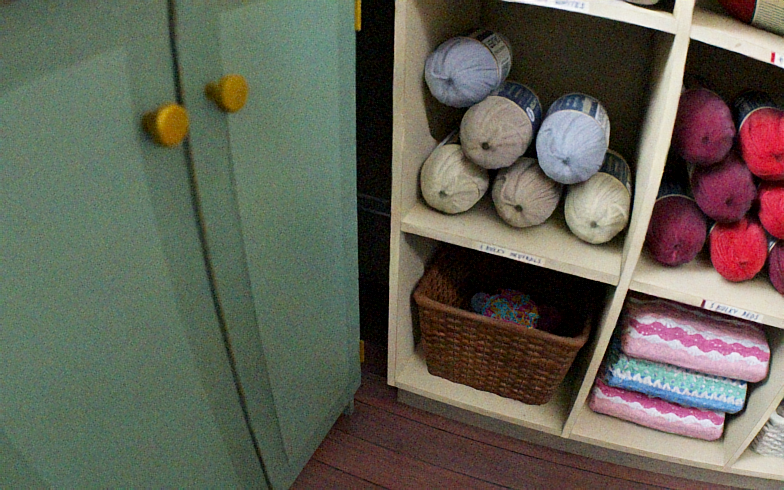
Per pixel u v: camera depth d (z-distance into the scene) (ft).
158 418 1.435
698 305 2.072
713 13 2.203
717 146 1.779
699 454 2.537
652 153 1.923
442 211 2.626
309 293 2.215
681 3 1.532
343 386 2.847
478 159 2.269
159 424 1.443
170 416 1.490
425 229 2.505
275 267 1.913
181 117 1.161
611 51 2.756
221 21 1.311
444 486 2.839
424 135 2.562
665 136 1.807
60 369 1.049
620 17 1.668
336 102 2.032
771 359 2.285
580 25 2.760
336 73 1.971
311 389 2.457
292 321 2.130
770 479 2.425
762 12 1.977
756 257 1.930
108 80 1.022
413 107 2.334
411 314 3.115
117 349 1.233
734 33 1.606
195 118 1.340
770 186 1.895
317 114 1.924
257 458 2.099
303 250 2.081
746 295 2.049
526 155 2.444
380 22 3.375
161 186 1.285
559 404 2.973
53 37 0.849
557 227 2.521
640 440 2.688
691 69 2.580
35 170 0.897
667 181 2.312
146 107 1.163
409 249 2.772
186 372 1.536
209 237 1.525
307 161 1.945
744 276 1.989
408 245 2.740
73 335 1.079
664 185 2.292
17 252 0.890
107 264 1.154
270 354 2.017
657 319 2.421
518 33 2.947
